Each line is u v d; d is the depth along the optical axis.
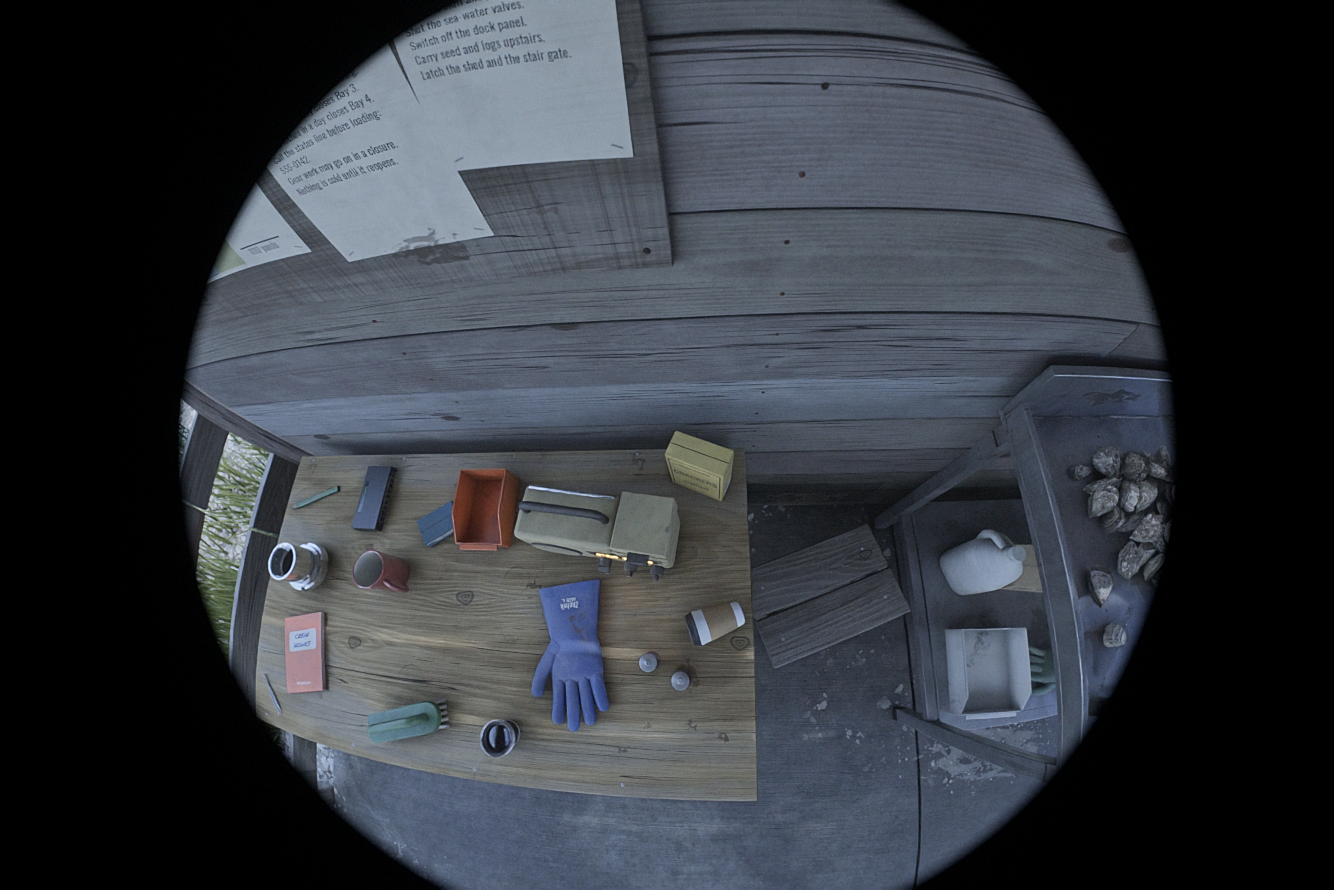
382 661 0.863
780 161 0.417
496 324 0.666
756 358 0.746
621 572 0.902
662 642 0.843
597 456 1.008
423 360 0.756
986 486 1.413
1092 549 0.701
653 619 0.861
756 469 1.272
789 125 0.382
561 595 0.872
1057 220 0.449
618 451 1.009
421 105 0.341
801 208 0.475
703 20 0.299
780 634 1.111
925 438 1.049
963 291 0.576
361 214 0.448
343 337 0.685
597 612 0.859
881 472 1.290
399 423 1.003
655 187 0.436
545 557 0.926
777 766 1.353
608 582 0.896
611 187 0.436
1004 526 1.331
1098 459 0.741
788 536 1.648
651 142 0.390
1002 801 1.213
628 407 0.919
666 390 0.851
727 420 0.972
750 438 1.063
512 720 0.804
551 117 0.363
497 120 0.363
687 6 0.289
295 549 0.869
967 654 1.195
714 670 0.815
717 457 0.801
